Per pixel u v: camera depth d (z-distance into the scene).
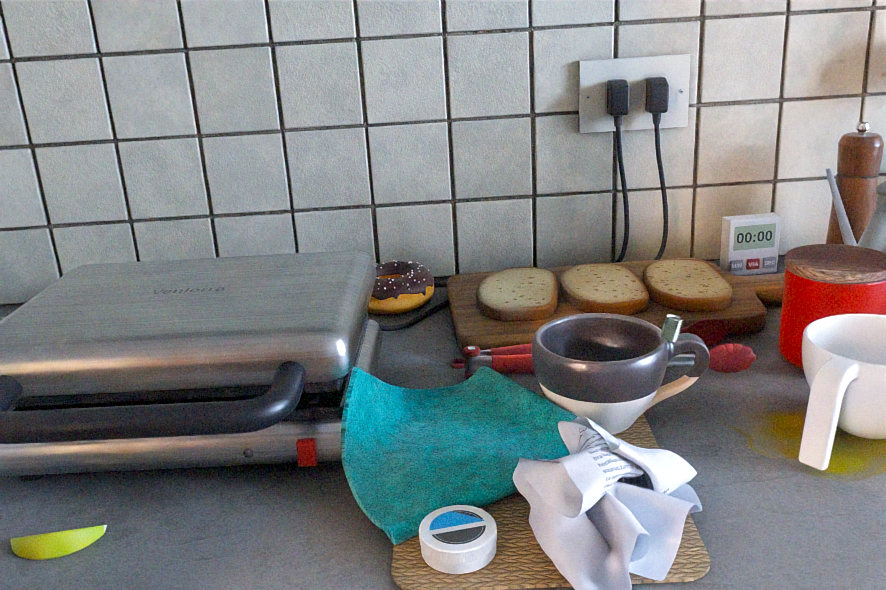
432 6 0.952
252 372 0.601
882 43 0.979
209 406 0.548
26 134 0.988
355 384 0.620
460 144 1.006
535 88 0.986
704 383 0.747
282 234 1.037
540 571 0.513
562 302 0.895
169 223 1.028
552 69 0.979
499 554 0.531
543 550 0.532
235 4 0.945
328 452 0.622
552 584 0.501
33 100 0.974
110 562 0.551
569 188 1.027
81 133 0.988
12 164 0.998
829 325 0.678
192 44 0.958
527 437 0.635
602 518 0.536
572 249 1.054
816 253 0.755
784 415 0.683
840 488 0.583
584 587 0.485
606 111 0.988
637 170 1.022
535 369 0.662
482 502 0.571
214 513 0.598
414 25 0.958
